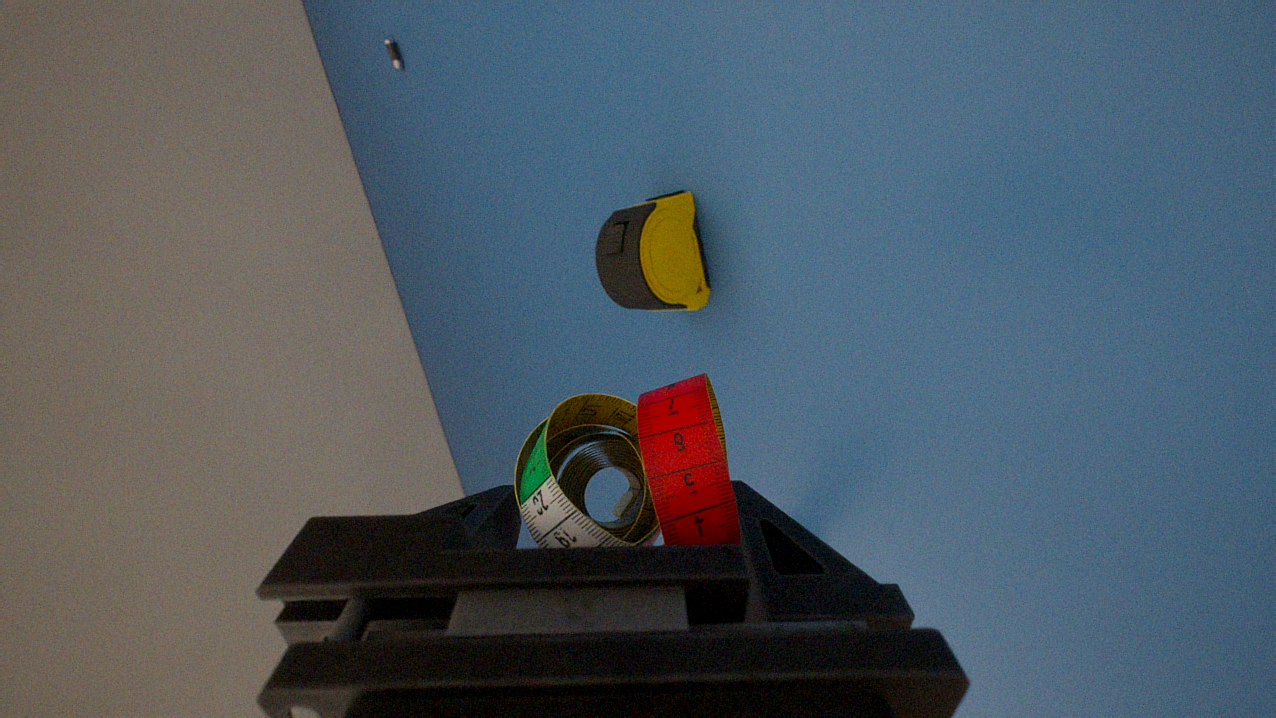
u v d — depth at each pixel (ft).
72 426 1.851
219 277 2.105
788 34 0.974
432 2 1.617
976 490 1.074
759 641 0.246
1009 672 1.188
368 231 2.526
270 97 2.135
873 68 0.905
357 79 2.113
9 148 1.638
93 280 1.830
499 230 1.859
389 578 0.280
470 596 0.279
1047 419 0.937
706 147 1.180
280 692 0.229
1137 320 0.802
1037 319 0.888
